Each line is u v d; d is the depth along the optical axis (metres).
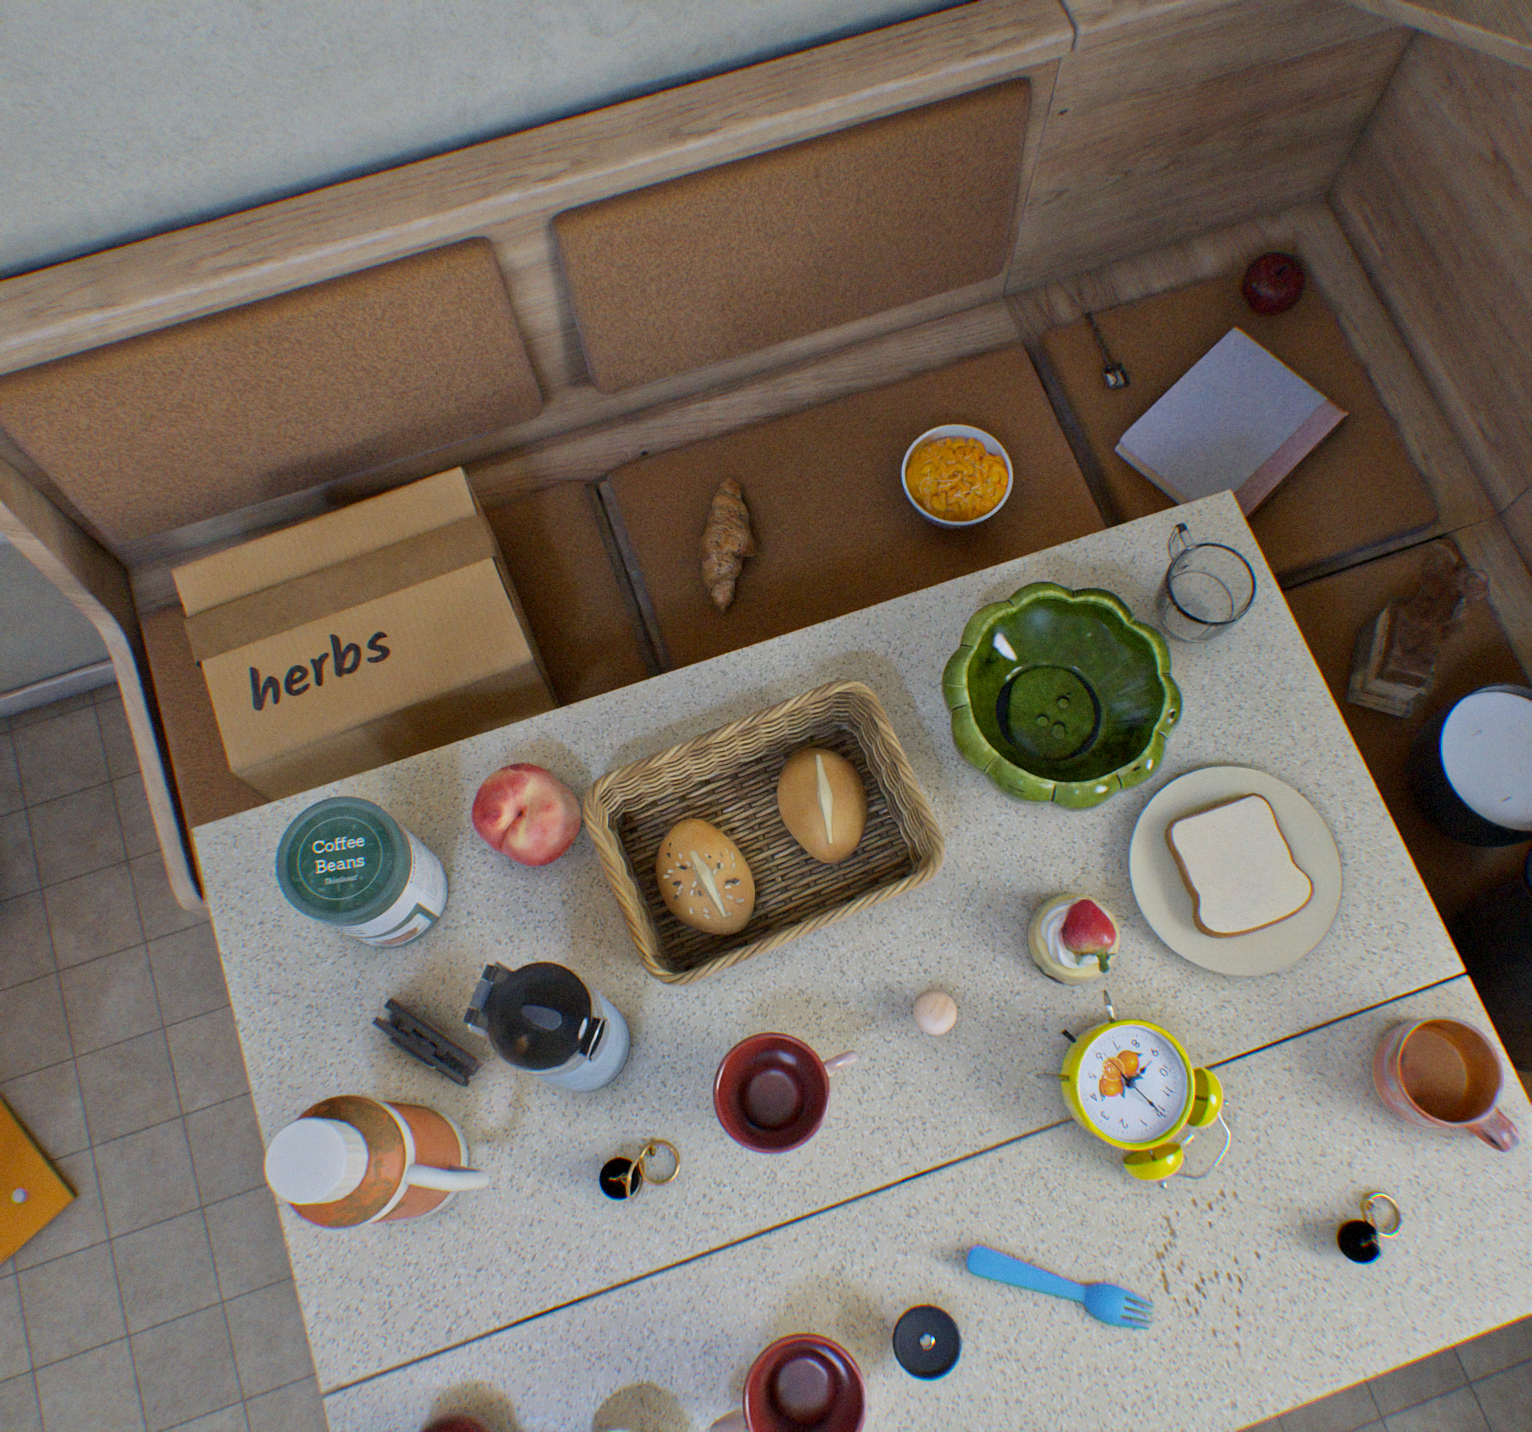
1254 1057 1.247
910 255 1.628
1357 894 1.290
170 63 1.191
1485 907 1.485
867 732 1.294
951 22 1.404
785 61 1.391
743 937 1.272
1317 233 1.888
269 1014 1.261
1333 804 1.315
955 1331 1.162
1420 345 1.805
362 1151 0.984
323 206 1.342
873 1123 1.231
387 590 1.478
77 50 1.150
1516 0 1.416
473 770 1.327
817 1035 1.254
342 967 1.273
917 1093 1.239
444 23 1.247
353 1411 1.165
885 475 1.738
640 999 1.264
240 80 1.231
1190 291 1.814
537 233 1.434
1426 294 1.760
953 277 1.692
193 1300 1.888
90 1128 1.954
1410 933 1.279
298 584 1.480
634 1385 1.170
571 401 1.742
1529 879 1.316
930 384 1.775
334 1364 1.176
